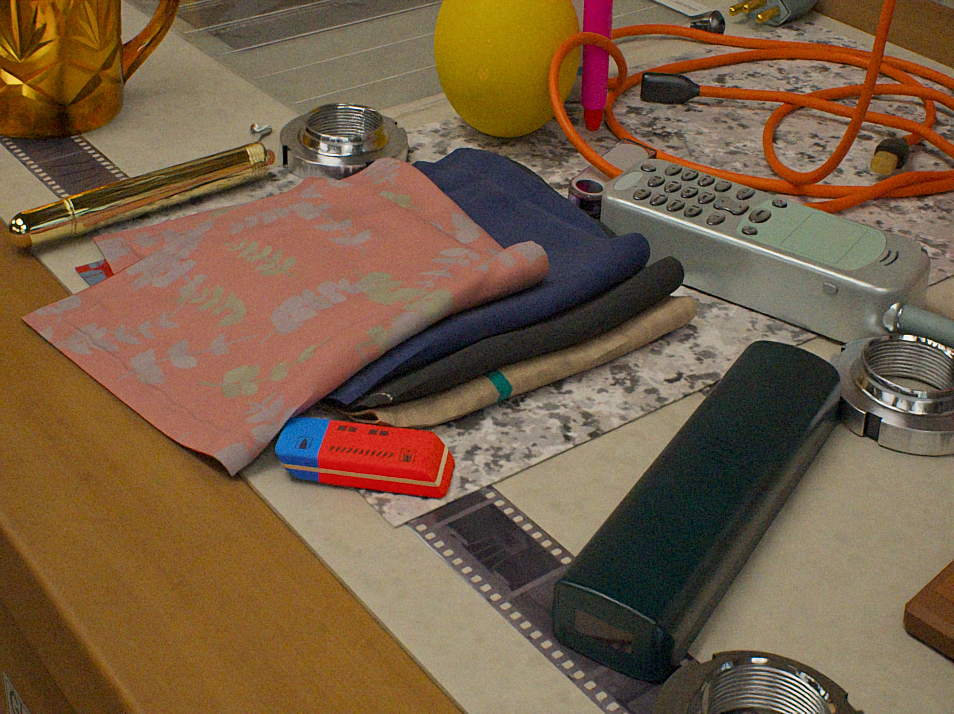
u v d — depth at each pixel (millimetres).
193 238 614
